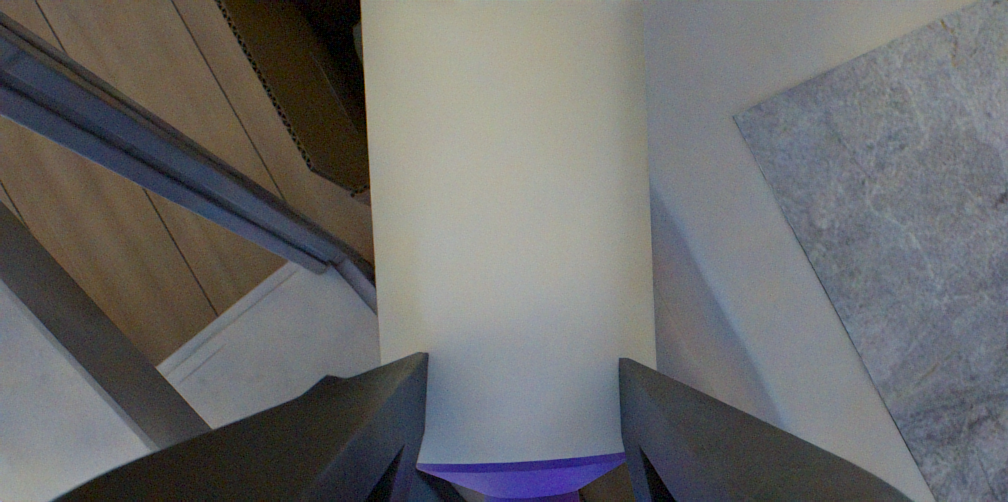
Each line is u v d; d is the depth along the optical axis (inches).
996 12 10.41
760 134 9.84
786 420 10.06
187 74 41.39
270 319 37.18
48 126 18.85
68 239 40.44
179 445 3.32
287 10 33.38
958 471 10.42
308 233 33.35
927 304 10.30
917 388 10.29
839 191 10.05
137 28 40.86
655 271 17.25
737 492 3.56
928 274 10.29
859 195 10.10
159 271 41.34
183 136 24.76
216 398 36.78
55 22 40.08
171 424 10.45
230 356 36.87
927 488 10.38
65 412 9.28
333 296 37.71
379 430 4.13
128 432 9.42
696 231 9.75
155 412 10.31
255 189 29.60
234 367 36.91
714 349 15.40
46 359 9.23
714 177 9.78
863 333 10.14
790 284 9.99
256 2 28.14
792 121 9.91
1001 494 10.54
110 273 40.87
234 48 41.81
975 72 10.37
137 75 40.91
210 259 41.82
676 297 16.41
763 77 9.87
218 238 41.87
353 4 39.51
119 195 40.87
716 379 17.27
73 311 10.35
